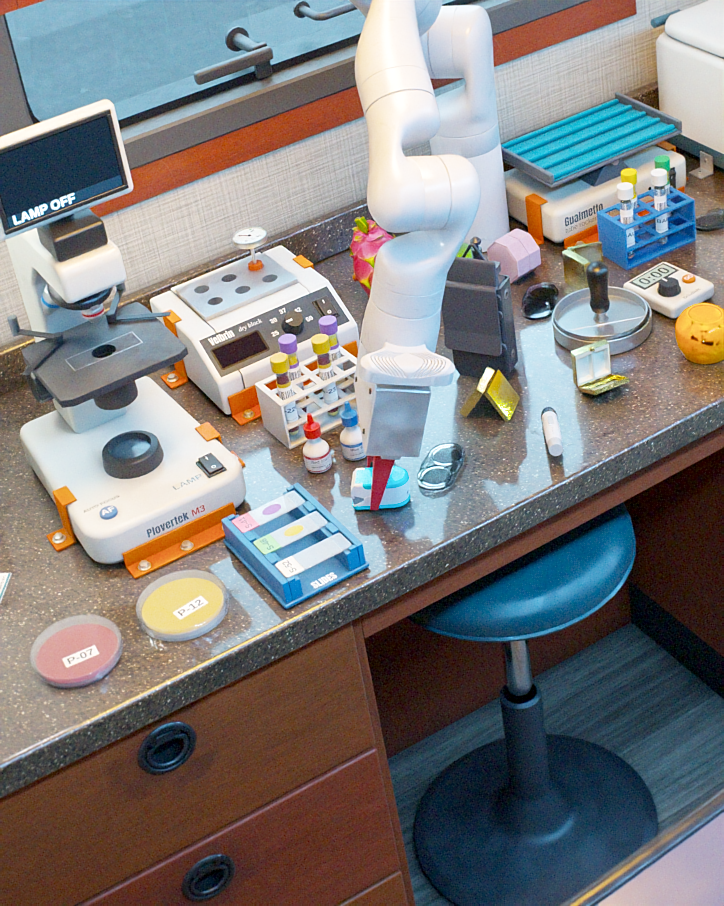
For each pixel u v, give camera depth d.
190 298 1.905
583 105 2.285
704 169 2.193
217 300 1.902
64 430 1.771
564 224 2.048
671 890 1.018
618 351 1.833
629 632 2.696
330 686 1.639
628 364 1.817
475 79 1.947
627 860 1.040
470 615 1.917
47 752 1.429
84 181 1.530
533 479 1.661
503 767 2.434
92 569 1.634
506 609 1.909
